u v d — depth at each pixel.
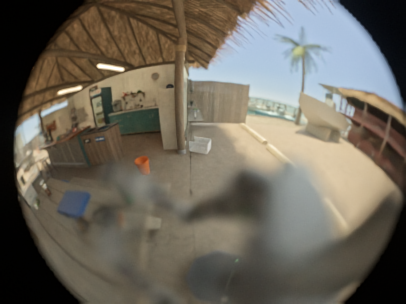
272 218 0.110
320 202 0.116
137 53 2.351
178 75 1.661
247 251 0.091
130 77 2.840
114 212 0.200
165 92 1.993
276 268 0.057
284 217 0.108
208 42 1.635
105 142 1.615
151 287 0.127
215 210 0.296
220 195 0.332
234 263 0.097
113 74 2.601
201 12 0.779
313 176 0.173
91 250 0.196
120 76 2.688
